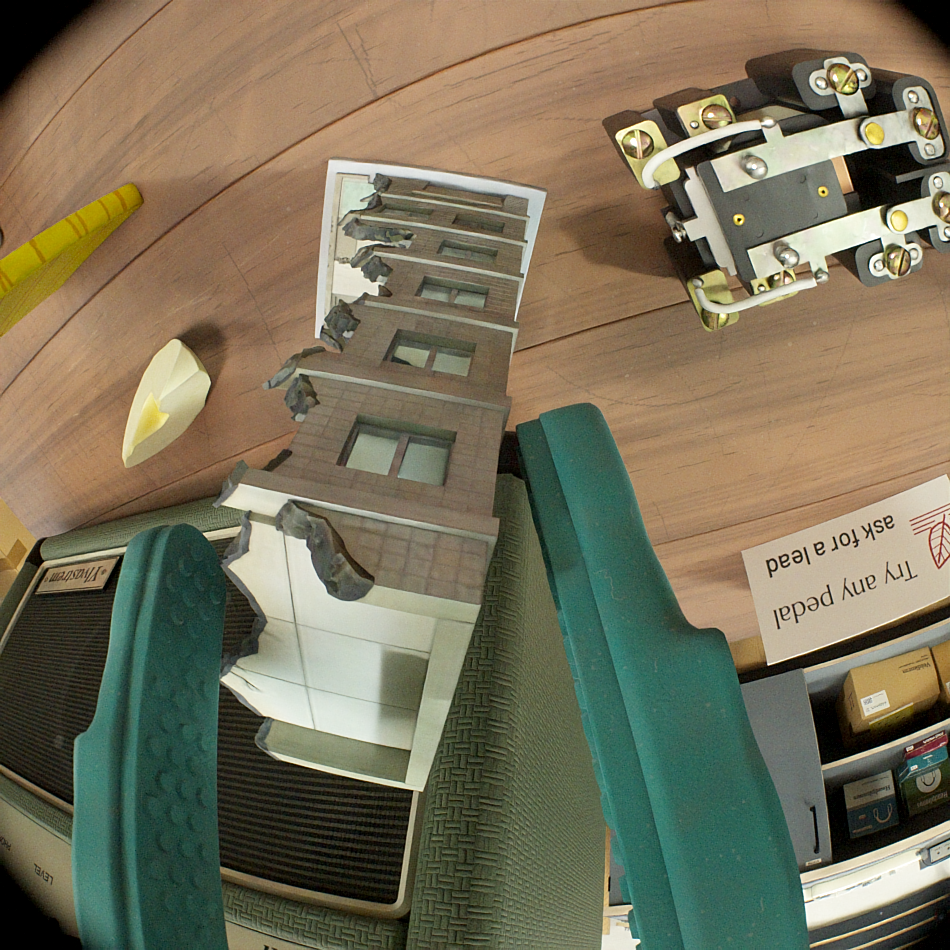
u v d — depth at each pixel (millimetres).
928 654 1466
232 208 170
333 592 53
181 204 168
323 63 136
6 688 194
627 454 230
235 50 130
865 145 101
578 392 213
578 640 53
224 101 142
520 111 147
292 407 72
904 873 1232
